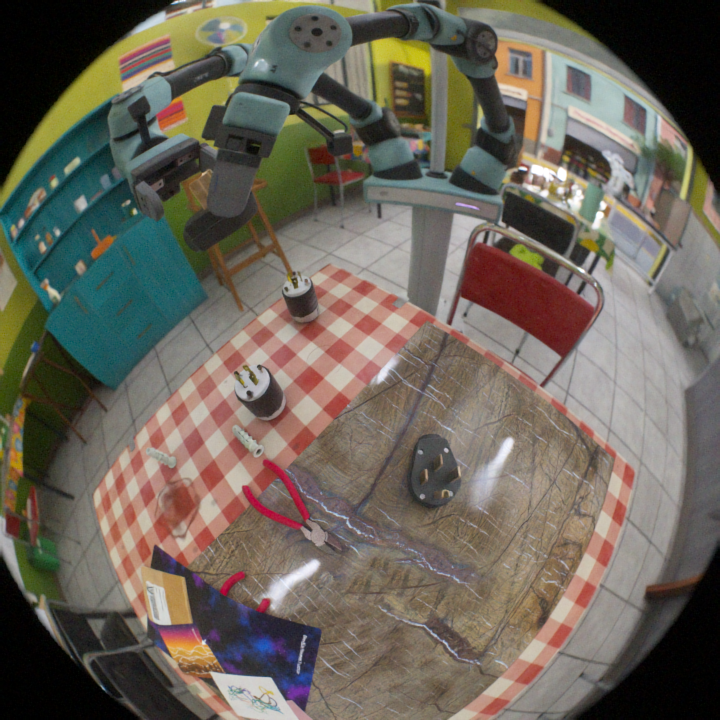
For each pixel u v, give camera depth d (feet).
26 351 2.024
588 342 4.054
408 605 0.667
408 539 0.816
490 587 0.651
